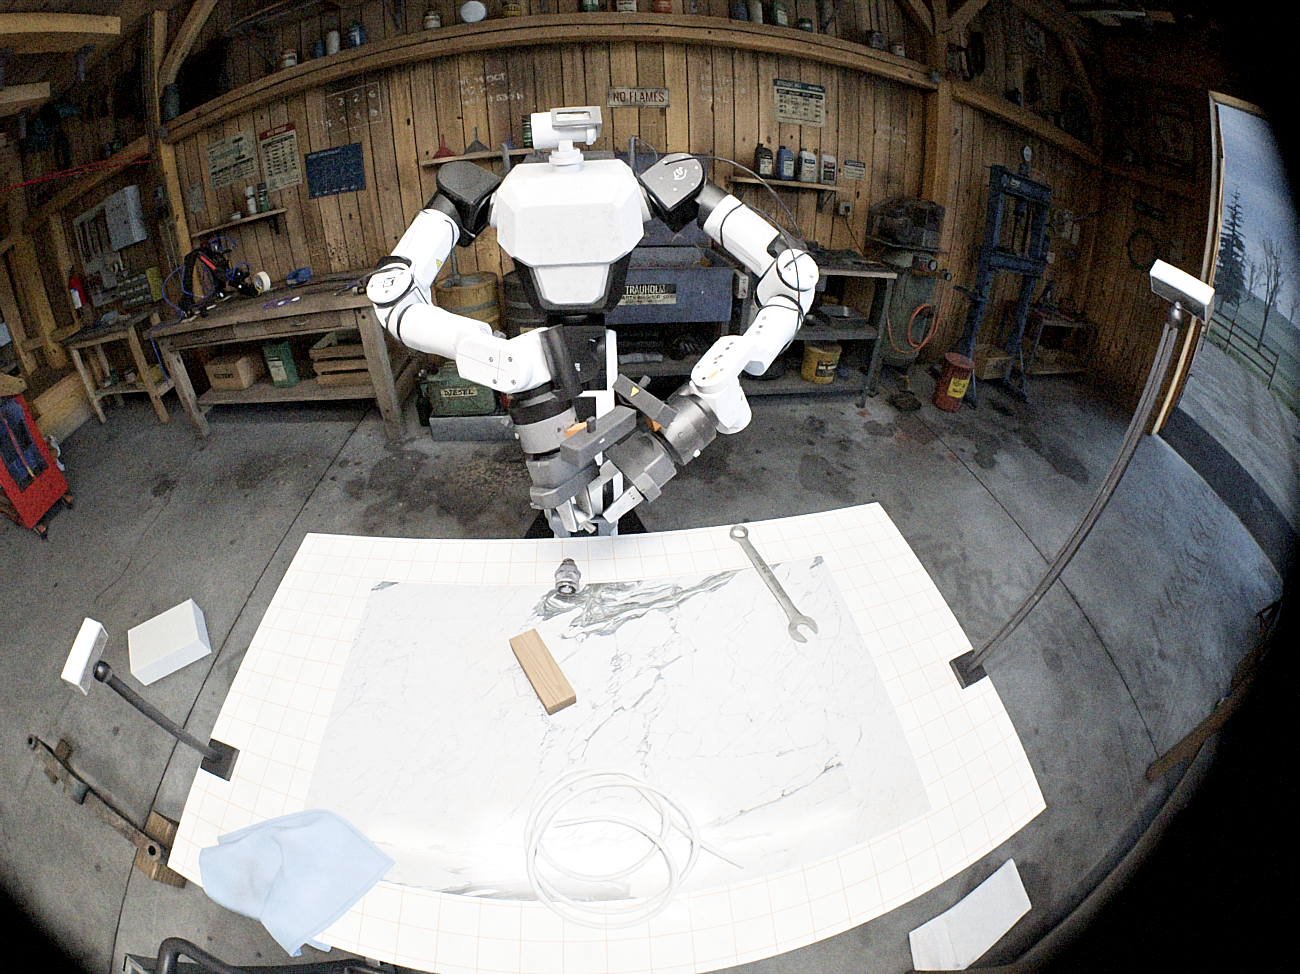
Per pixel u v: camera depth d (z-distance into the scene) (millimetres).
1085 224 2074
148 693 918
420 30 1946
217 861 227
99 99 1801
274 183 2347
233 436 2517
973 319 2236
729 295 2060
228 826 291
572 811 390
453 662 596
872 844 262
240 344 2910
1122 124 1249
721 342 669
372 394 2352
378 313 665
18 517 1296
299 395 2392
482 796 408
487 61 2057
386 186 2403
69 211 2226
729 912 239
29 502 1354
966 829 212
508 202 746
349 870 287
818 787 361
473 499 1973
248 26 1593
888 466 1911
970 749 316
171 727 317
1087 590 895
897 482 1798
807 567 700
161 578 1420
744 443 2216
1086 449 1635
